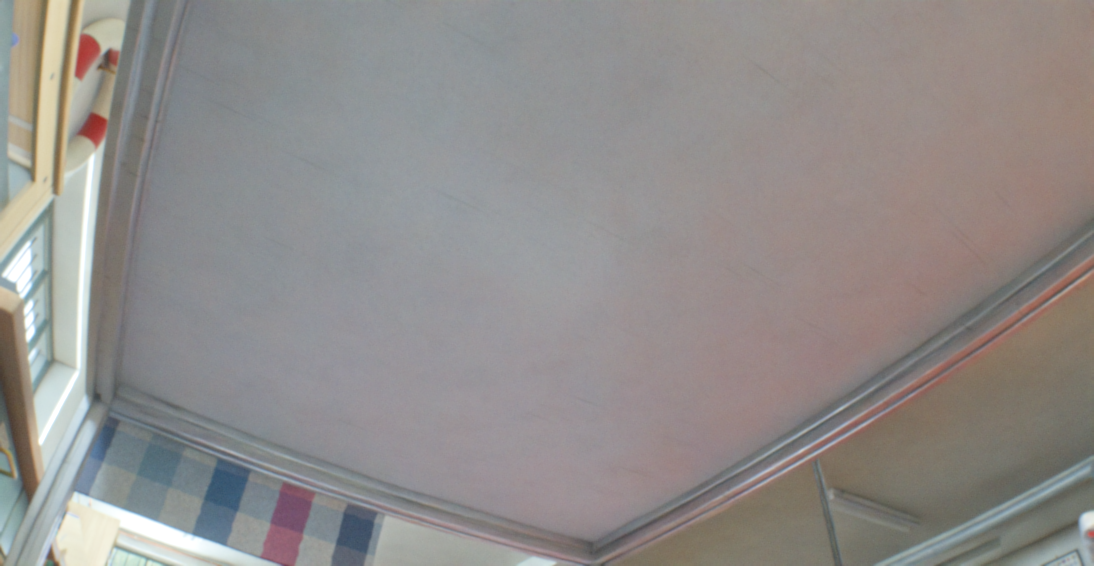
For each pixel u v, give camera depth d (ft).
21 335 2.191
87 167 7.477
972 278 2.099
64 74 1.797
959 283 2.119
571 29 1.548
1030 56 1.491
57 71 1.751
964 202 1.863
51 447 10.451
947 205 1.876
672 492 3.239
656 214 1.956
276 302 2.292
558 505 3.368
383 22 1.542
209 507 2.926
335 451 3.051
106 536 11.194
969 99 1.606
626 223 1.985
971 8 1.420
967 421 11.972
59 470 2.367
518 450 2.960
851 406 2.584
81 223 8.178
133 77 1.515
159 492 2.826
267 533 3.031
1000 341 2.149
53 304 9.487
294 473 2.997
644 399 2.641
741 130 1.733
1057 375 10.865
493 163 1.843
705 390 2.590
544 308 2.266
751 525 15.324
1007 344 10.188
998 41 1.474
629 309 2.258
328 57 1.610
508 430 2.838
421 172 1.871
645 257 2.082
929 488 14.118
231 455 2.896
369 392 2.671
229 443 2.896
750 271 2.111
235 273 2.191
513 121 1.743
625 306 2.247
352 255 2.113
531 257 2.097
